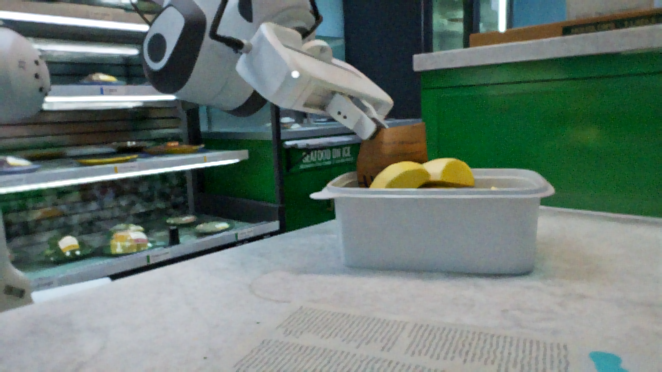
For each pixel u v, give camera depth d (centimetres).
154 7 228.5
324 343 28.3
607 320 30.1
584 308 31.9
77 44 205.9
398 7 307.0
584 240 47.0
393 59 314.9
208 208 242.6
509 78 61.7
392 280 38.4
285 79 40.8
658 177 52.5
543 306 32.5
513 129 62.2
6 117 58.0
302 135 226.7
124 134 223.0
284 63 40.8
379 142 47.0
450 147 68.6
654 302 32.5
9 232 193.6
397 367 25.5
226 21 51.6
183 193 246.6
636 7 61.3
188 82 55.1
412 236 39.7
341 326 30.5
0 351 29.4
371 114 49.5
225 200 231.7
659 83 51.2
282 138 218.1
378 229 40.4
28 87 56.9
